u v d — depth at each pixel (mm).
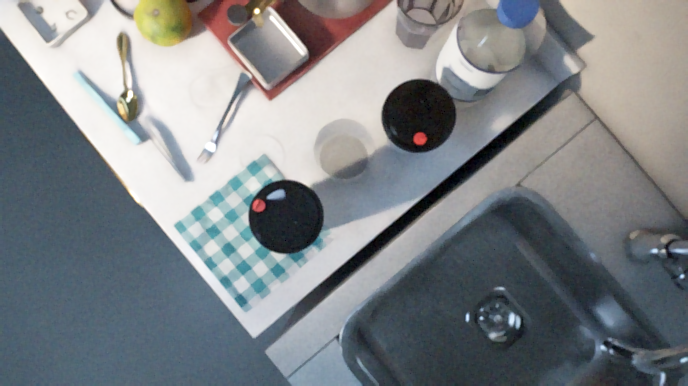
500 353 905
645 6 542
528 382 902
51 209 1659
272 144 766
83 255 1650
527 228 851
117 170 763
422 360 904
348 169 764
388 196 761
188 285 1645
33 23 771
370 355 844
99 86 771
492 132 767
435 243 755
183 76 772
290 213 621
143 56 774
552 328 908
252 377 1628
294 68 750
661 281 754
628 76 647
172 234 758
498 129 768
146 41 775
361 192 762
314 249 756
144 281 1645
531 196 760
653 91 627
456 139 767
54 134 1674
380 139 767
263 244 628
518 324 914
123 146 765
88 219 1657
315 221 619
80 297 1642
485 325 938
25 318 1637
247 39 762
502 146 827
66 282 1645
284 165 764
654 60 588
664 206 761
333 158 765
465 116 769
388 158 765
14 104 1679
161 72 772
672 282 754
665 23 535
